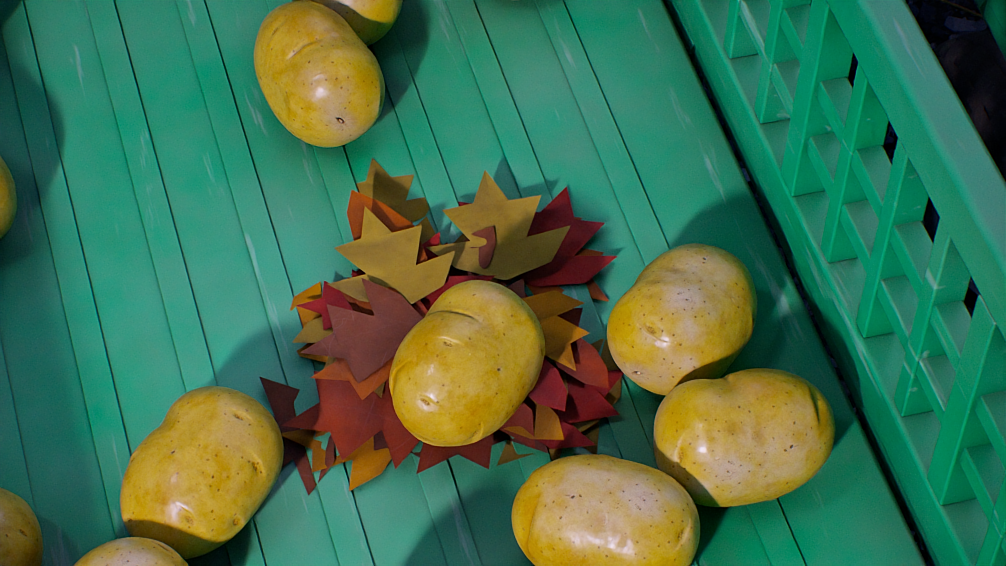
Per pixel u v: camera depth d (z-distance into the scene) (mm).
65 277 1295
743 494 1181
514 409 1187
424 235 1318
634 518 1136
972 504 1177
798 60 1258
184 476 1149
